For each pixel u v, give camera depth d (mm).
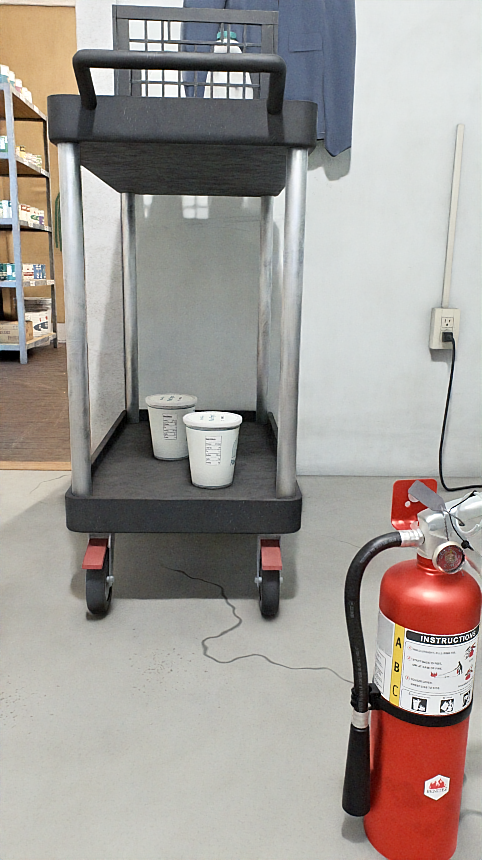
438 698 687
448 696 688
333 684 1058
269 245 1804
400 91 1886
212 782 853
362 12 1839
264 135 1055
